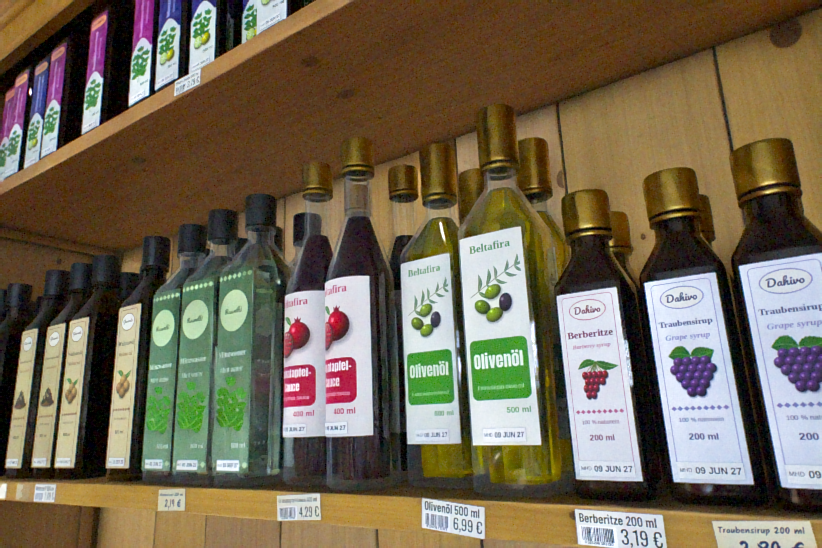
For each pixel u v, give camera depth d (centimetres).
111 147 75.4
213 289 57.0
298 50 57.3
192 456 54.0
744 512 28.9
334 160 81.7
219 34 66.5
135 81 72.7
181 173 83.9
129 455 62.4
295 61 59.0
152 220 102.3
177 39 68.5
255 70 60.3
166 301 62.2
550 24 55.2
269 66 59.7
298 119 70.3
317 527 78.7
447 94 66.2
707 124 59.0
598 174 64.6
